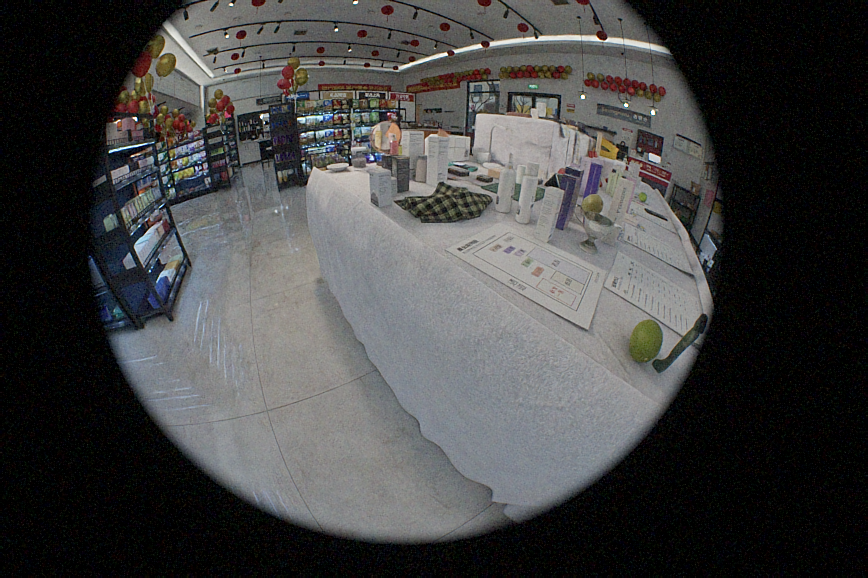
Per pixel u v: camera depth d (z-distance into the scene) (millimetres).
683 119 1655
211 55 3156
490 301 284
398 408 719
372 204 659
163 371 544
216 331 931
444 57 6365
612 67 2742
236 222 2318
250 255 1690
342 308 1115
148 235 874
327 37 4443
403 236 449
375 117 3866
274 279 1434
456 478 424
